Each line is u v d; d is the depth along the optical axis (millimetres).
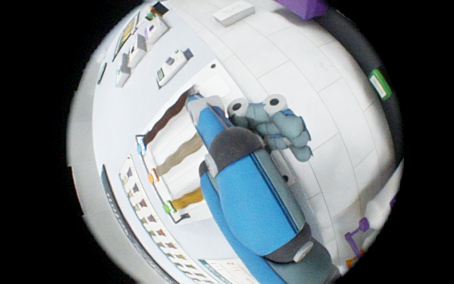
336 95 208
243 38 262
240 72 272
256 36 251
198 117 103
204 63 308
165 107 335
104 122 612
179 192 337
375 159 176
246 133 80
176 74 340
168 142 336
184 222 345
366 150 188
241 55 268
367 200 181
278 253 52
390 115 129
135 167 438
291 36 223
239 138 75
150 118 383
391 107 115
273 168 73
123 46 569
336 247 206
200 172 117
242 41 263
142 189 423
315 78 221
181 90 314
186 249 388
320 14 130
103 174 630
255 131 157
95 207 579
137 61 407
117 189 570
